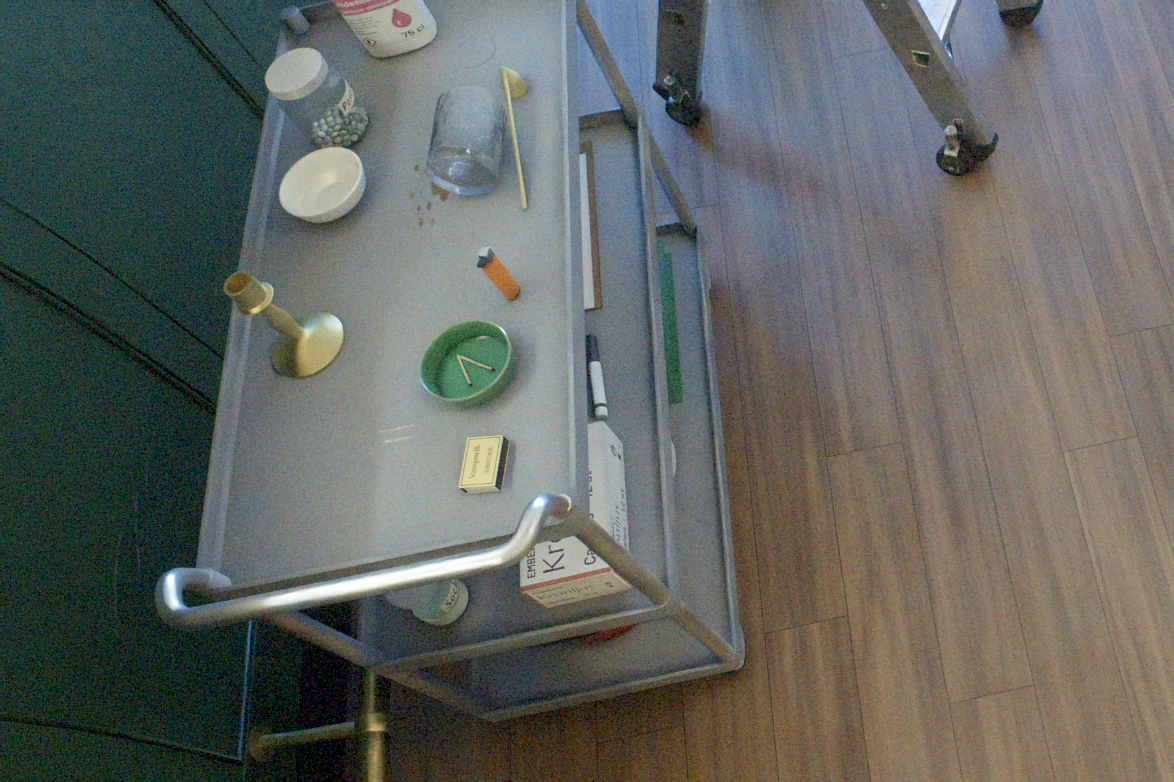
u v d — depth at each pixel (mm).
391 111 1357
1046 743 1684
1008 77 2338
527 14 1427
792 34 2423
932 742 1692
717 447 1757
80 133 1407
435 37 1415
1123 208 2161
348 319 1211
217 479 1108
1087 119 2273
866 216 2179
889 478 1905
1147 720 1694
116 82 1492
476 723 1734
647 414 1477
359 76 1389
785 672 1752
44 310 1292
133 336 1423
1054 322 2043
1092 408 1953
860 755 1687
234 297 1078
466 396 1125
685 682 1752
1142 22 2396
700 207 2207
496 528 1085
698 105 2265
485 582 1373
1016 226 2152
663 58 2194
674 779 1682
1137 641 1752
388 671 1325
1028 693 1720
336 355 1186
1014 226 2152
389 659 1331
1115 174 2202
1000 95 2315
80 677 1236
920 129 2280
